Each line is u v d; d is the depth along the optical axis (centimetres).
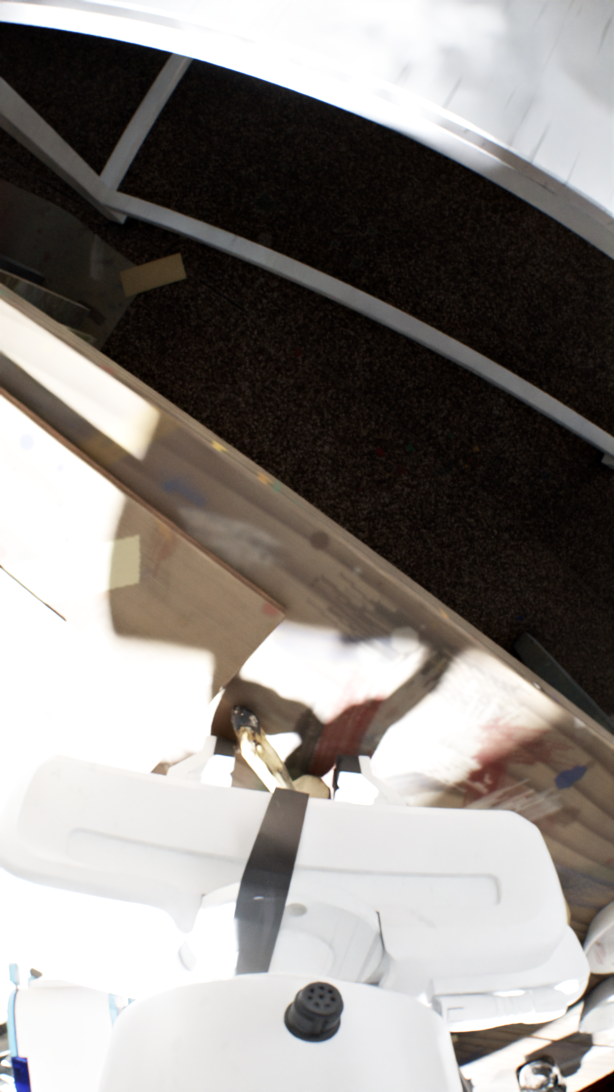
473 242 86.3
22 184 82.3
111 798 17.8
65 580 22.3
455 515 99.1
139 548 21.9
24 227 84.5
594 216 22.6
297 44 19.4
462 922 14.4
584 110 20.0
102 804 17.4
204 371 92.5
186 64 67.2
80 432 21.6
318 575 23.2
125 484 22.2
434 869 16.8
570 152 20.7
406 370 92.5
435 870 16.8
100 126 79.8
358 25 19.1
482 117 20.4
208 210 84.9
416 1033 9.0
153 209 73.0
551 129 20.4
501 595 103.2
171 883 14.7
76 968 13.6
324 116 80.2
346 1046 8.1
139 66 76.4
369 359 92.0
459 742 25.4
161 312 89.7
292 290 88.9
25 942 13.4
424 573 102.0
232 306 89.6
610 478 97.2
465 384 93.0
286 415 94.5
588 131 20.3
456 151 23.6
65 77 76.3
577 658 107.1
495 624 104.8
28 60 74.5
